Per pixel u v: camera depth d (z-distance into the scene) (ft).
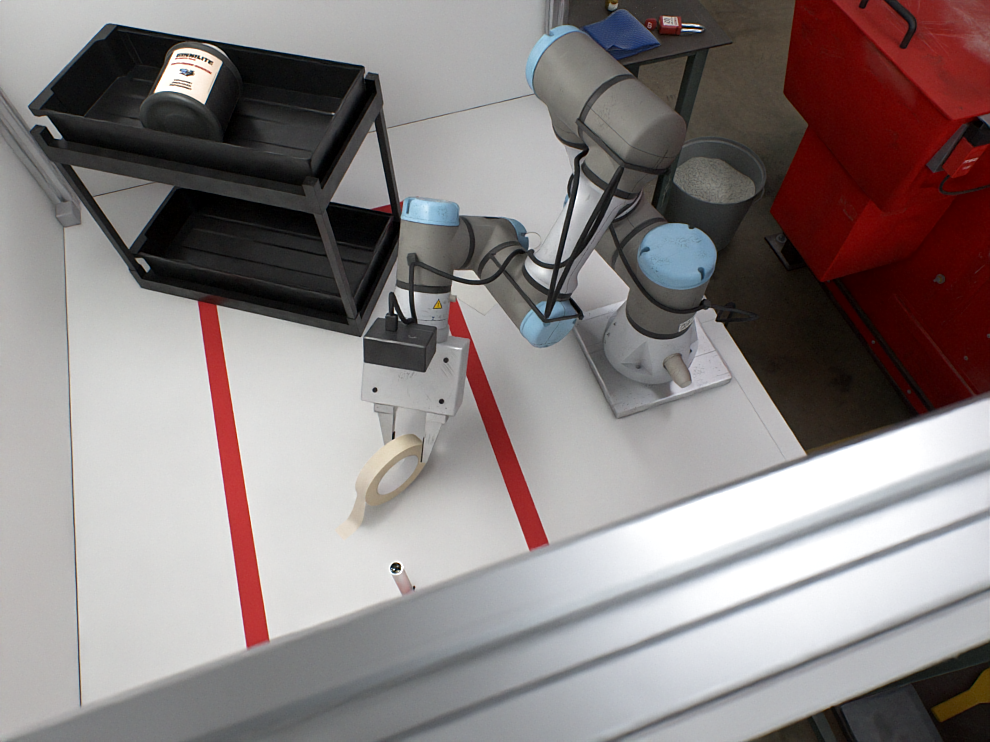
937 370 5.440
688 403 3.150
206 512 2.901
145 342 3.351
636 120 2.018
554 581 0.359
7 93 3.275
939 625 0.346
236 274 3.281
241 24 3.371
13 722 2.137
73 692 2.506
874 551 0.371
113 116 2.880
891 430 0.404
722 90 8.453
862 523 0.397
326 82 2.869
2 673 2.155
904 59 3.696
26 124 3.407
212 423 3.119
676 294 2.679
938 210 4.916
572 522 2.865
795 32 4.503
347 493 2.940
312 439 3.073
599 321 3.322
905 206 4.283
